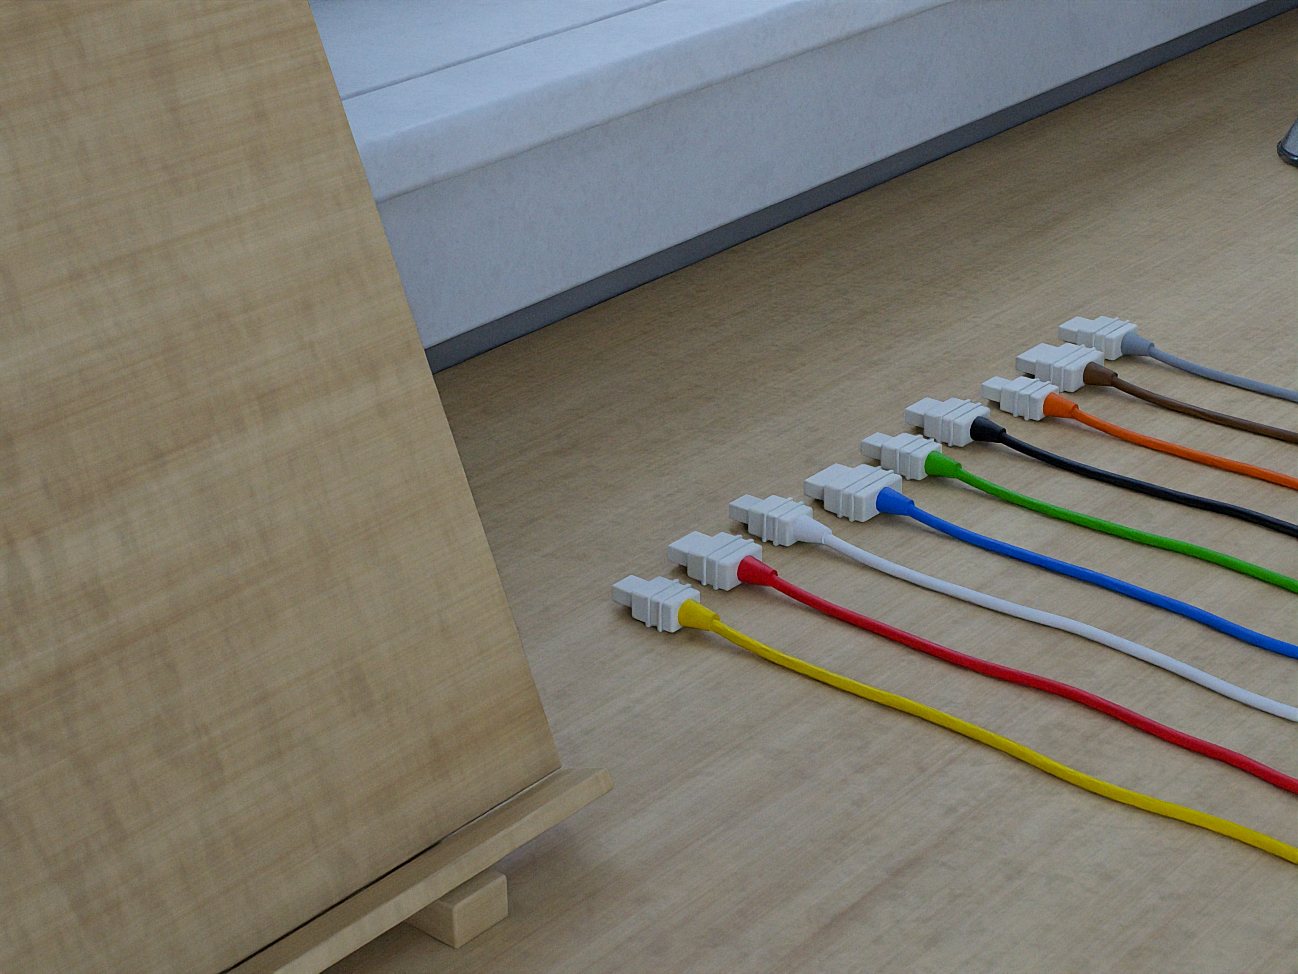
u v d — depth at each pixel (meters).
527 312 0.927
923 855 0.610
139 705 0.538
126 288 0.546
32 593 0.522
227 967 0.548
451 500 0.605
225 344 0.563
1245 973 0.564
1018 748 0.648
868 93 1.035
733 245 1.014
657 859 0.610
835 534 0.770
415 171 0.797
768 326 0.928
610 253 0.934
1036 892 0.595
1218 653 0.698
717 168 0.970
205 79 0.566
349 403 0.586
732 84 0.963
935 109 1.077
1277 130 1.139
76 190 0.539
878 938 0.579
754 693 0.683
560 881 0.602
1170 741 0.654
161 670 0.543
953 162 1.103
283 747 0.564
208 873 0.546
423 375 0.603
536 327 0.933
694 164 0.958
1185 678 0.686
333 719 0.574
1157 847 0.611
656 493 0.799
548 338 0.921
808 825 0.623
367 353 0.591
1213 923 0.582
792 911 0.589
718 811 0.629
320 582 0.575
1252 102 1.180
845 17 0.954
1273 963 0.567
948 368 0.889
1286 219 1.028
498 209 0.880
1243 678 0.685
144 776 0.537
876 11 0.968
